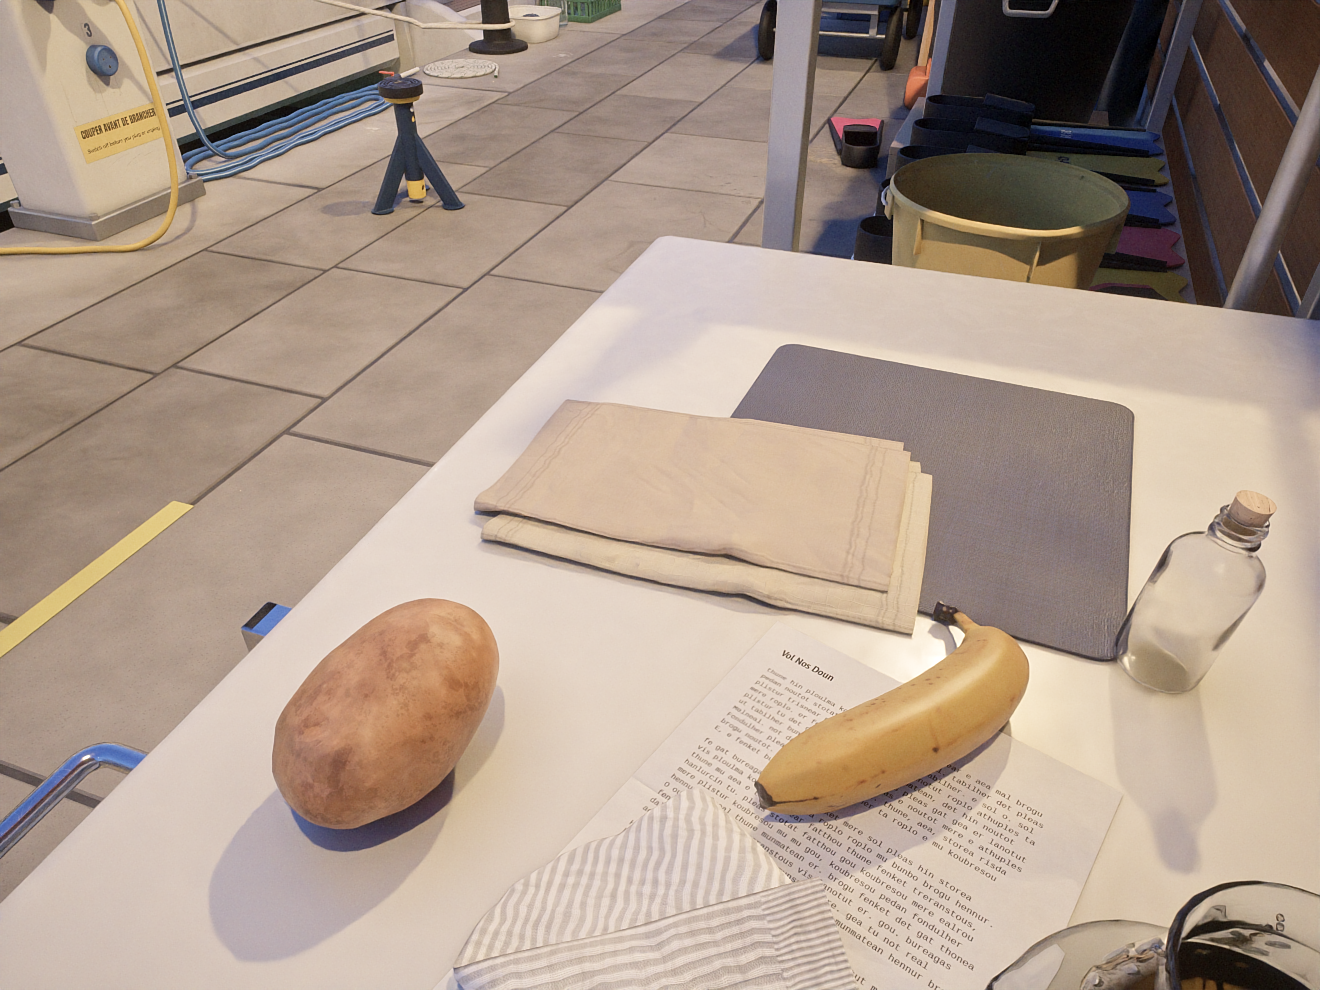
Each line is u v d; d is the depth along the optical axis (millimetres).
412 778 361
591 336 732
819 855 370
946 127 2136
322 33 5258
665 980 318
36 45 2127
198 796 395
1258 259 789
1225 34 1978
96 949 343
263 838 378
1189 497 560
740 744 413
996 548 519
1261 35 1658
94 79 2273
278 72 4995
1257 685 442
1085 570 504
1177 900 356
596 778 401
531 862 369
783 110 931
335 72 5403
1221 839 377
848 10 3666
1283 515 546
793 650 459
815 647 461
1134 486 569
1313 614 480
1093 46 2376
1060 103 2456
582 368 691
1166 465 587
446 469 586
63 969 337
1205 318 752
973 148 1915
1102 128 2244
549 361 699
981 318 754
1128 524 536
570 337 731
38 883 364
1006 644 415
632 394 660
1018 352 708
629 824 381
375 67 5751
